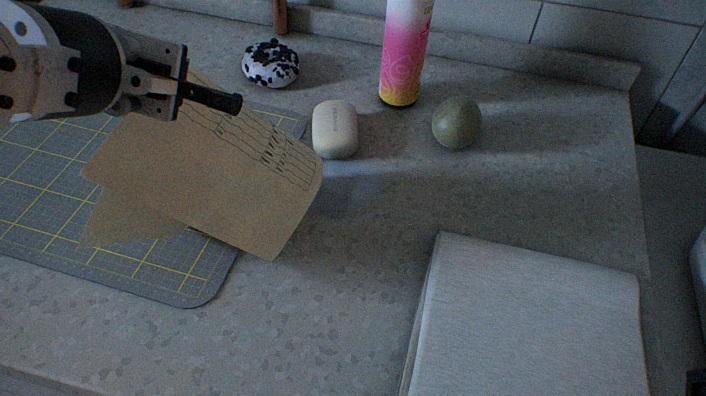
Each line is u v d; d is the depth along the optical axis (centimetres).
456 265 52.0
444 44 76.6
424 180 62.3
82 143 63.6
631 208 60.8
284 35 79.6
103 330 48.7
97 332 48.5
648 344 49.9
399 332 49.7
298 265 54.0
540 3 70.7
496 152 65.9
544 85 75.0
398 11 59.7
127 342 48.0
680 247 63.8
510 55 75.3
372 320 50.4
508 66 76.6
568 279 50.8
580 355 46.9
